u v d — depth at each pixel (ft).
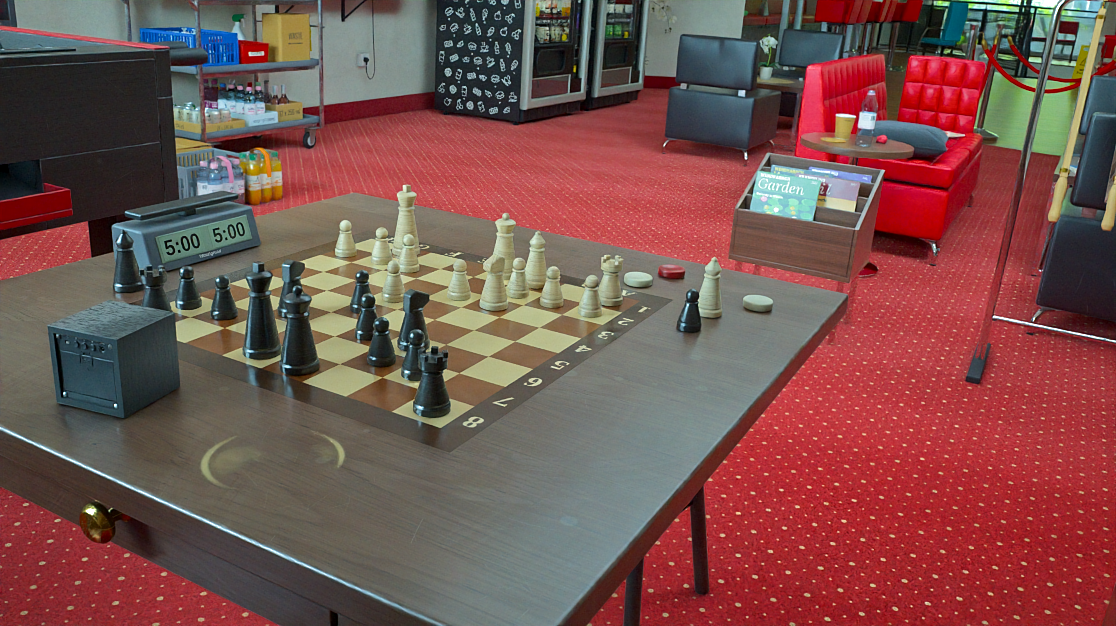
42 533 5.895
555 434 2.521
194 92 17.911
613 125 23.800
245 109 16.958
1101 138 9.858
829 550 6.291
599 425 2.588
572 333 3.236
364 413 2.564
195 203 3.740
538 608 1.825
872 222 10.121
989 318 9.494
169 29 16.534
